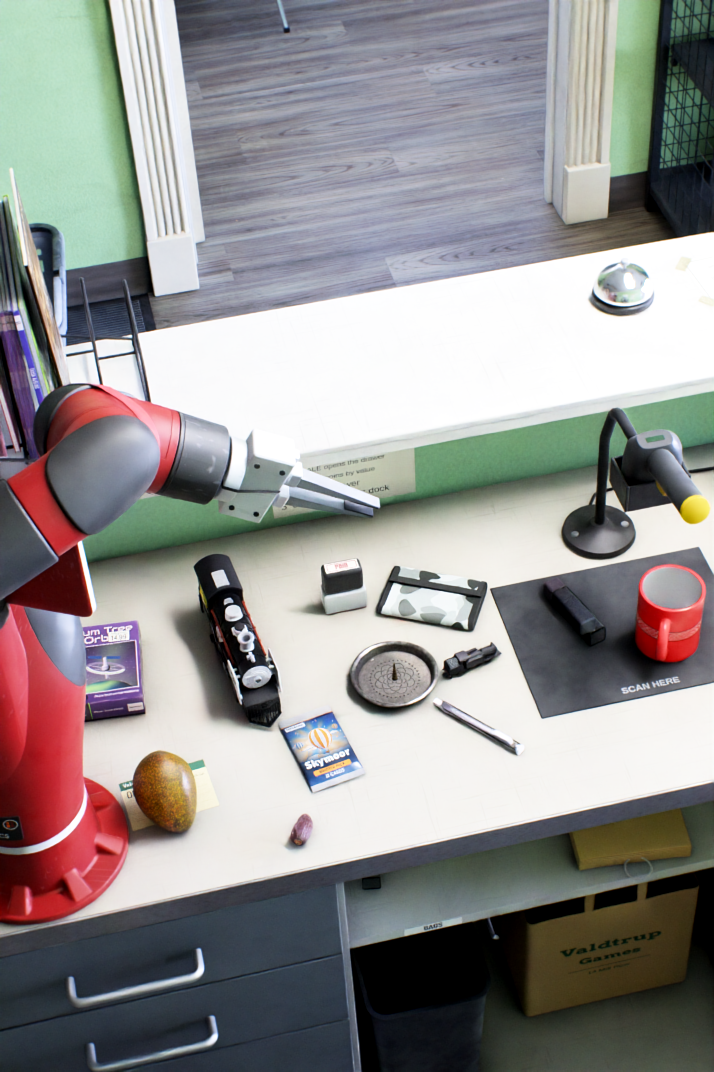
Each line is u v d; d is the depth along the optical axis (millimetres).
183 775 1990
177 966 2048
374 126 4844
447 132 4802
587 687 2145
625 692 2136
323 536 2365
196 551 2357
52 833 1902
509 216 4492
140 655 2180
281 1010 2164
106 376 2302
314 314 2378
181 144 4171
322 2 5387
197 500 1674
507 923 2697
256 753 2099
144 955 2018
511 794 2036
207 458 1648
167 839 2014
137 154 4043
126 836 2006
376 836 2002
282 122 4884
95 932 1963
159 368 2309
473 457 2397
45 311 2075
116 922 1959
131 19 3827
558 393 2230
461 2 5342
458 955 2598
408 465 2364
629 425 2110
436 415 2211
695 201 4343
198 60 5163
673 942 2645
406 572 2282
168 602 2290
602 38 4133
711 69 4054
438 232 4456
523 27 5209
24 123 3957
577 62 4161
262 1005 2147
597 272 2415
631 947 2627
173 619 2267
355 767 2071
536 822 2011
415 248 4410
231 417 2229
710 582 2263
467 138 4775
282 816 2029
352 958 2457
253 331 2357
